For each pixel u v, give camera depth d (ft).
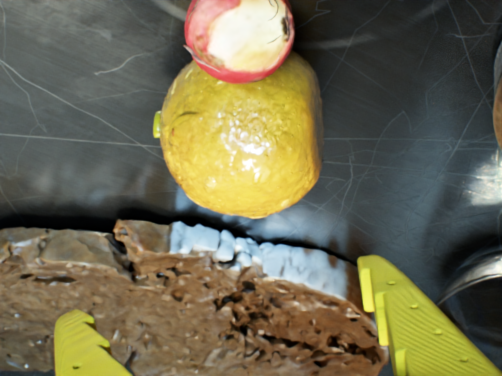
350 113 1.270
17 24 1.213
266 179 1.123
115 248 1.399
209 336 1.484
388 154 1.310
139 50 1.227
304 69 1.157
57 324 0.978
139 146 1.328
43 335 1.498
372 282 0.960
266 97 1.118
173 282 1.422
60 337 0.957
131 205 1.400
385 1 1.161
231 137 1.115
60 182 1.379
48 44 1.230
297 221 1.400
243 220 1.405
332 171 1.336
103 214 1.414
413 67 1.218
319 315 1.447
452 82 1.229
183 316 1.466
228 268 1.398
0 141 1.337
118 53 1.232
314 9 1.174
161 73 1.248
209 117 1.120
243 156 1.116
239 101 1.116
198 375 1.534
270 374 1.527
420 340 0.894
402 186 1.345
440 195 1.352
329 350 1.487
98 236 1.400
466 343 0.885
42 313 1.466
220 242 1.401
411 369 0.870
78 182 1.377
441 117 1.265
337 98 1.256
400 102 1.254
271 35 0.926
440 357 0.876
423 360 0.876
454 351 0.879
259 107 1.116
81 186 1.382
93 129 1.314
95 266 1.380
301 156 1.128
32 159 1.355
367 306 0.993
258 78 0.941
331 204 1.375
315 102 1.155
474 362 0.867
